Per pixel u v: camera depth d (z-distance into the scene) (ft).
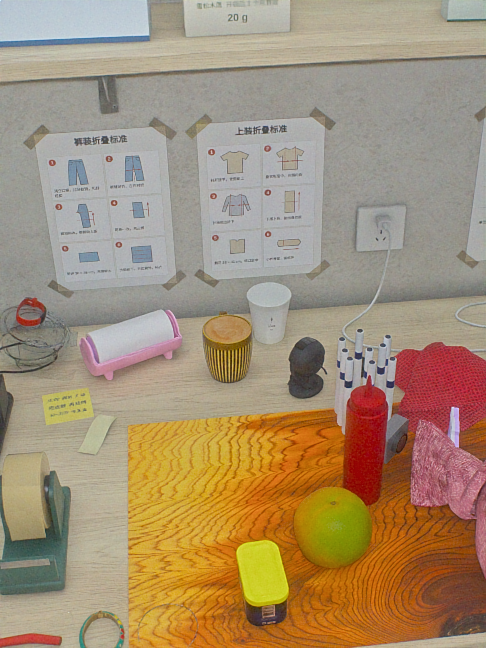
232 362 4.749
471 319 5.306
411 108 4.824
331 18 4.089
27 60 3.708
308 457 4.374
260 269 5.309
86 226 5.029
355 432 3.865
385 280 5.447
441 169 5.054
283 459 4.367
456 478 3.841
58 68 3.719
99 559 3.891
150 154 4.822
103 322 5.412
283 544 3.930
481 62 4.713
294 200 5.070
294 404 4.712
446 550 3.878
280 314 5.024
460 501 3.787
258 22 3.897
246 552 3.688
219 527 4.019
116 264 5.189
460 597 3.672
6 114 4.614
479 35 3.852
